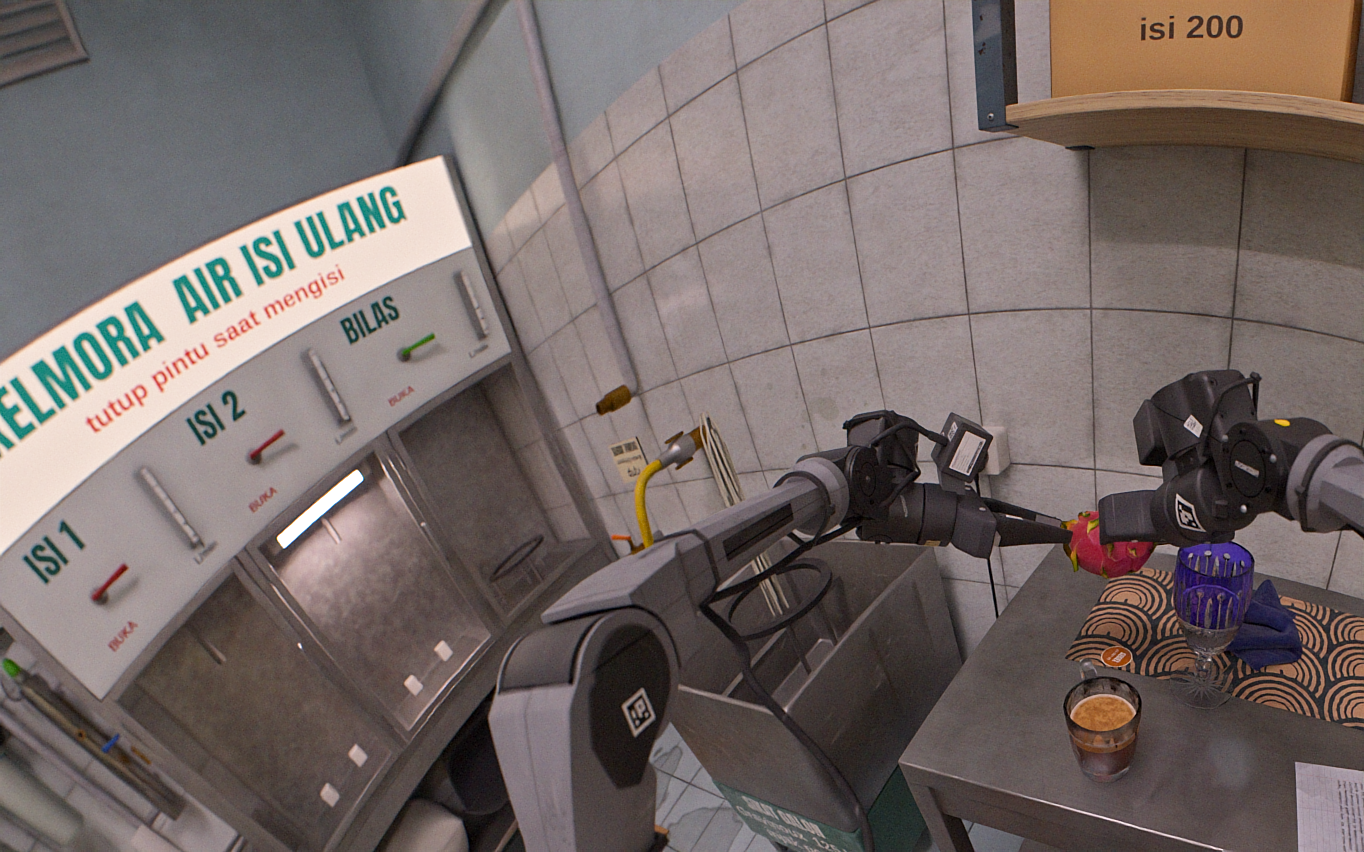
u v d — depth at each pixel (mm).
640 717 175
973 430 400
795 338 681
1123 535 430
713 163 404
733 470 650
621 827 172
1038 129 315
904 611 925
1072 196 474
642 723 177
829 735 815
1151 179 442
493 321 526
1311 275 495
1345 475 251
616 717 162
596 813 160
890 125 395
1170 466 407
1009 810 643
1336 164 376
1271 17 184
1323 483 261
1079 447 778
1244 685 703
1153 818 587
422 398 444
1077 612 787
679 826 1294
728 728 788
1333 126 253
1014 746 640
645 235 487
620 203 422
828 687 784
